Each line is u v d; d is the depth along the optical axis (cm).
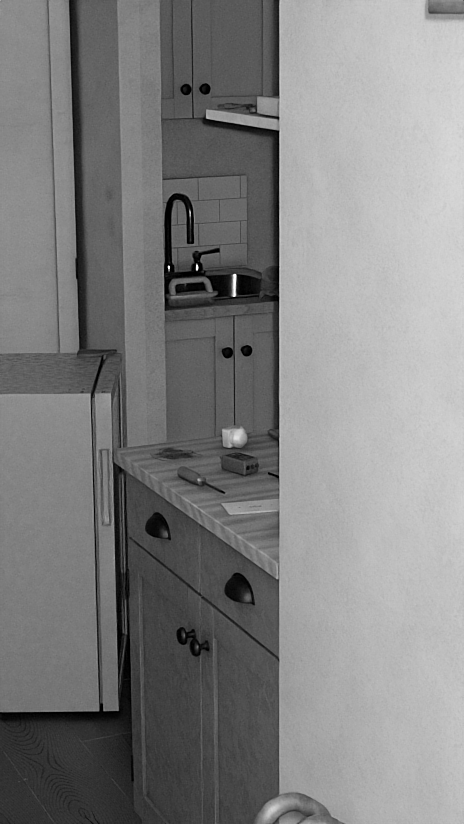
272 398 510.9
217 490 308.0
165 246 540.9
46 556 417.1
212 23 508.1
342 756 255.1
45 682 425.3
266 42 515.8
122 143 446.0
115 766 400.3
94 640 422.7
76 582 418.9
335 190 237.6
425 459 222.0
